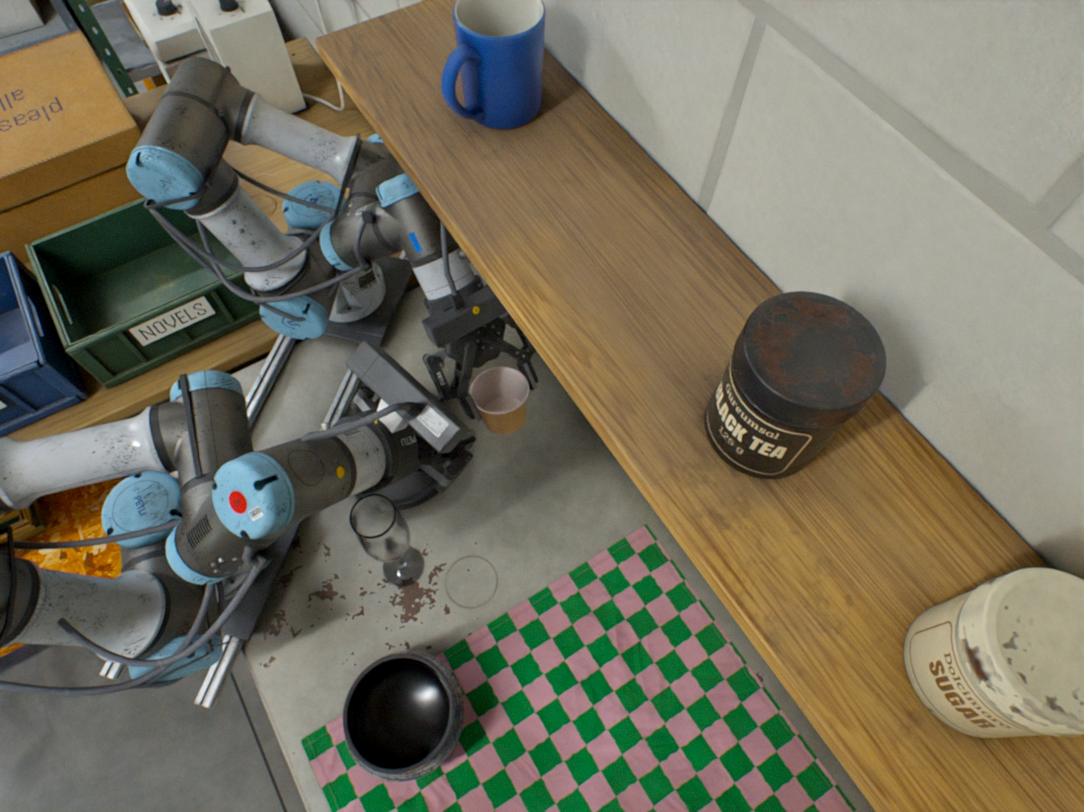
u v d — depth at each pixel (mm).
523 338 877
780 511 478
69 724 1671
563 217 603
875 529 473
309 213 955
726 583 454
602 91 664
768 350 410
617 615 931
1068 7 309
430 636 916
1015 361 416
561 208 607
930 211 417
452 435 595
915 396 500
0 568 550
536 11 602
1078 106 324
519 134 651
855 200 462
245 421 624
